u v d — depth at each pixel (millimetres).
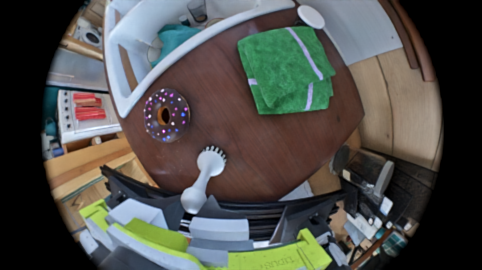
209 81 195
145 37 271
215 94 199
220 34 183
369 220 164
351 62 189
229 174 219
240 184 224
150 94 188
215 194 224
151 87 186
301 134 220
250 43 155
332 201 216
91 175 355
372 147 242
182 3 238
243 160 218
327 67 173
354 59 174
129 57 239
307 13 141
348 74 212
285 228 198
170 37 272
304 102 190
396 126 122
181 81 191
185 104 172
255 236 225
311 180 284
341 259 59
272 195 234
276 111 194
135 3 202
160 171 209
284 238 202
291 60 169
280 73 167
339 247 92
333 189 302
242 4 211
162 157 206
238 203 223
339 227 369
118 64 180
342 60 206
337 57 204
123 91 185
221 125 207
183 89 193
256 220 232
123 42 200
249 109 207
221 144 211
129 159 926
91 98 469
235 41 188
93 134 522
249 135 212
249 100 205
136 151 199
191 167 212
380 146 201
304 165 230
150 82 178
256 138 214
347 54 185
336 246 98
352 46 154
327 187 296
